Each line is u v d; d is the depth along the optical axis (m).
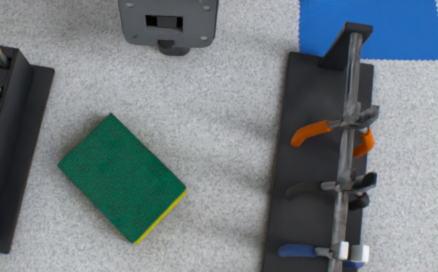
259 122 0.580
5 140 0.539
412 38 0.605
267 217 0.551
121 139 0.544
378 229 0.545
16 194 0.554
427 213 0.548
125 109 0.587
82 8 0.624
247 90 0.591
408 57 0.599
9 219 0.547
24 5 0.627
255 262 0.538
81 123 0.584
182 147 0.574
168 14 0.426
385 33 0.608
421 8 0.616
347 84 0.484
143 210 0.522
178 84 0.595
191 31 0.445
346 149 0.464
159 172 0.532
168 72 0.599
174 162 0.569
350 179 0.405
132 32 0.451
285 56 0.602
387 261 0.535
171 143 0.575
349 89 0.481
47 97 0.588
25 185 0.560
